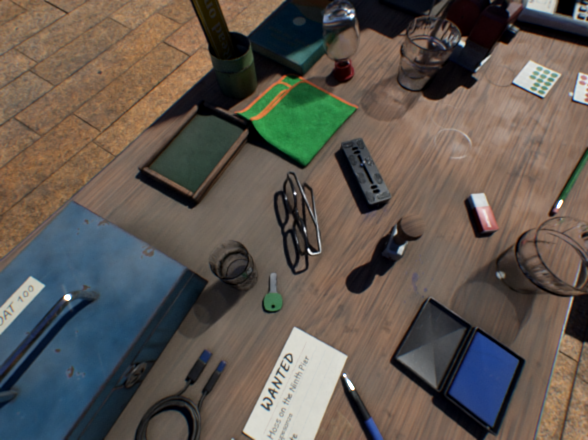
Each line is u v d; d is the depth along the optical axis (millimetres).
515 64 583
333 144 507
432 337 377
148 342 326
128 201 464
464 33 553
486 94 552
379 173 464
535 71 572
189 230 443
